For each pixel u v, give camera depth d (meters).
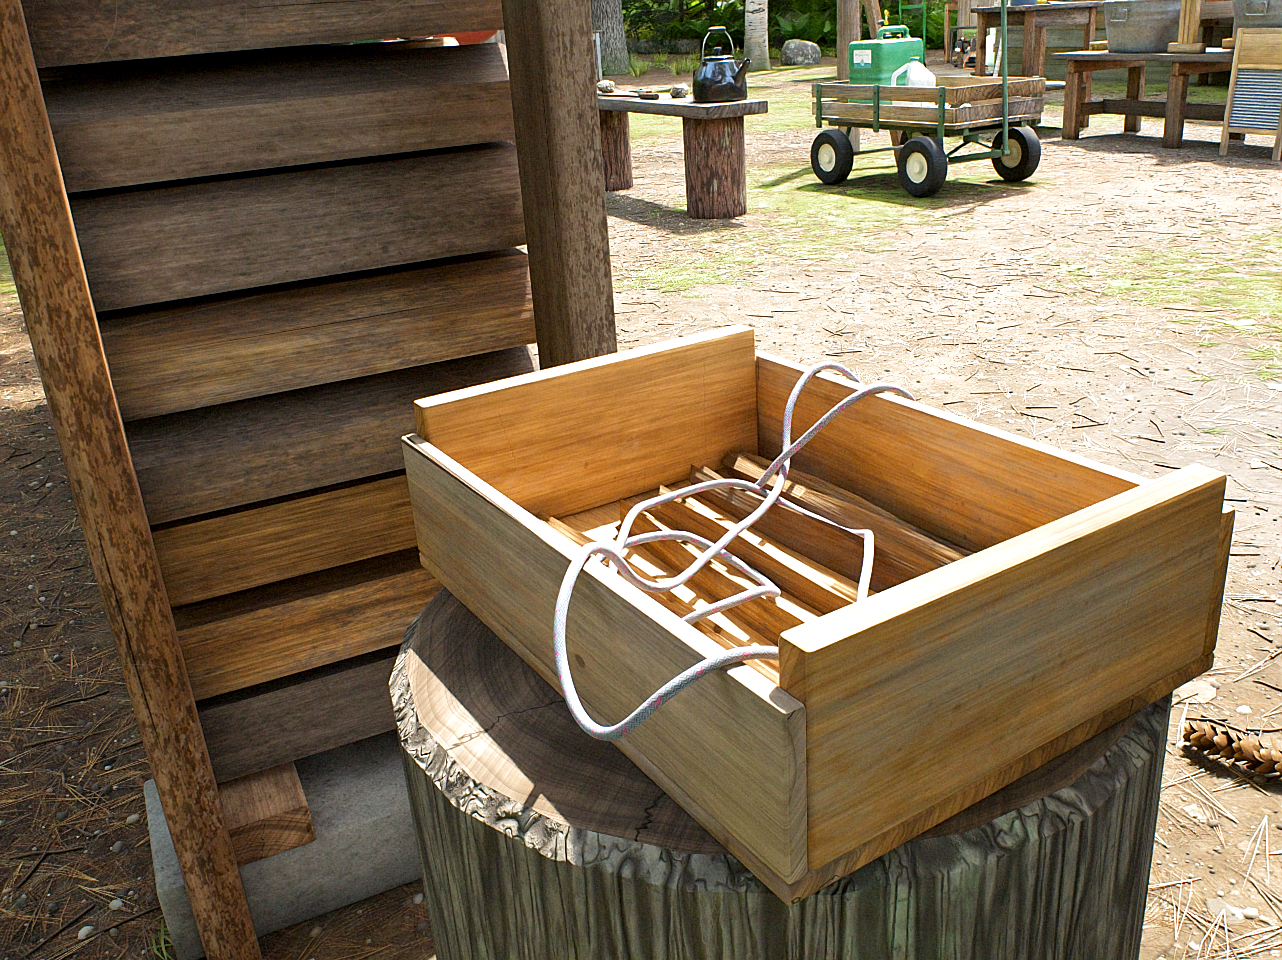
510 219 1.013
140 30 0.841
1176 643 0.507
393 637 1.087
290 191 0.942
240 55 1.050
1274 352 2.511
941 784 0.439
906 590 0.410
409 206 0.972
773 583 0.620
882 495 0.695
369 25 0.913
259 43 0.880
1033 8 6.335
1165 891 1.041
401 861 1.106
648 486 0.750
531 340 1.056
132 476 0.833
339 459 1.004
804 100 10.013
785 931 0.438
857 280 3.409
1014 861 0.446
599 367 0.703
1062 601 0.447
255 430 0.975
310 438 0.984
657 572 0.644
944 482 0.645
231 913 0.984
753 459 0.761
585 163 0.914
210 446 0.955
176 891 1.008
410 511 1.066
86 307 0.782
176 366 0.924
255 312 0.958
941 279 3.361
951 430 0.630
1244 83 5.232
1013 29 11.119
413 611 1.090
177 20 0.850
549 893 0.467
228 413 0.985
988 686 0.437
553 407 0.693
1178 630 0.504
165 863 1.036
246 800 1.044
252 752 1.058
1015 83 4.650
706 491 0.729
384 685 1.101
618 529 0.701
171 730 0.907
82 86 0.877
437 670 0.580
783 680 0.392
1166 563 0.482
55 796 1.285
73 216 0.876
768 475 0.700
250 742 1.055
